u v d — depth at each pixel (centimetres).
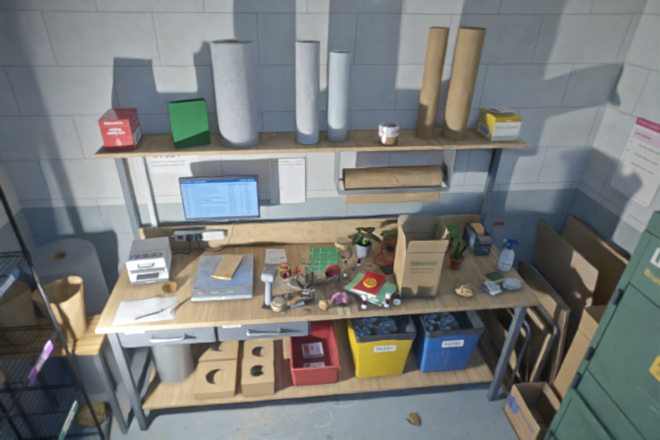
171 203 261.4
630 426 170.3
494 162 263.3
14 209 245.7
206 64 222.7
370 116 246.5
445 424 266.9
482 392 287.8
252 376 257.5
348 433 260.7
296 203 270.6
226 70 200.9
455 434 261.2
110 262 278.5
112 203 257.3
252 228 269.0
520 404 255.0
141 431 259.7
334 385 267.2
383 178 241.3
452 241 268.2
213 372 274.3
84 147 238.1
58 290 223.8
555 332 256.0
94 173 246.5
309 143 226.6
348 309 224.8
